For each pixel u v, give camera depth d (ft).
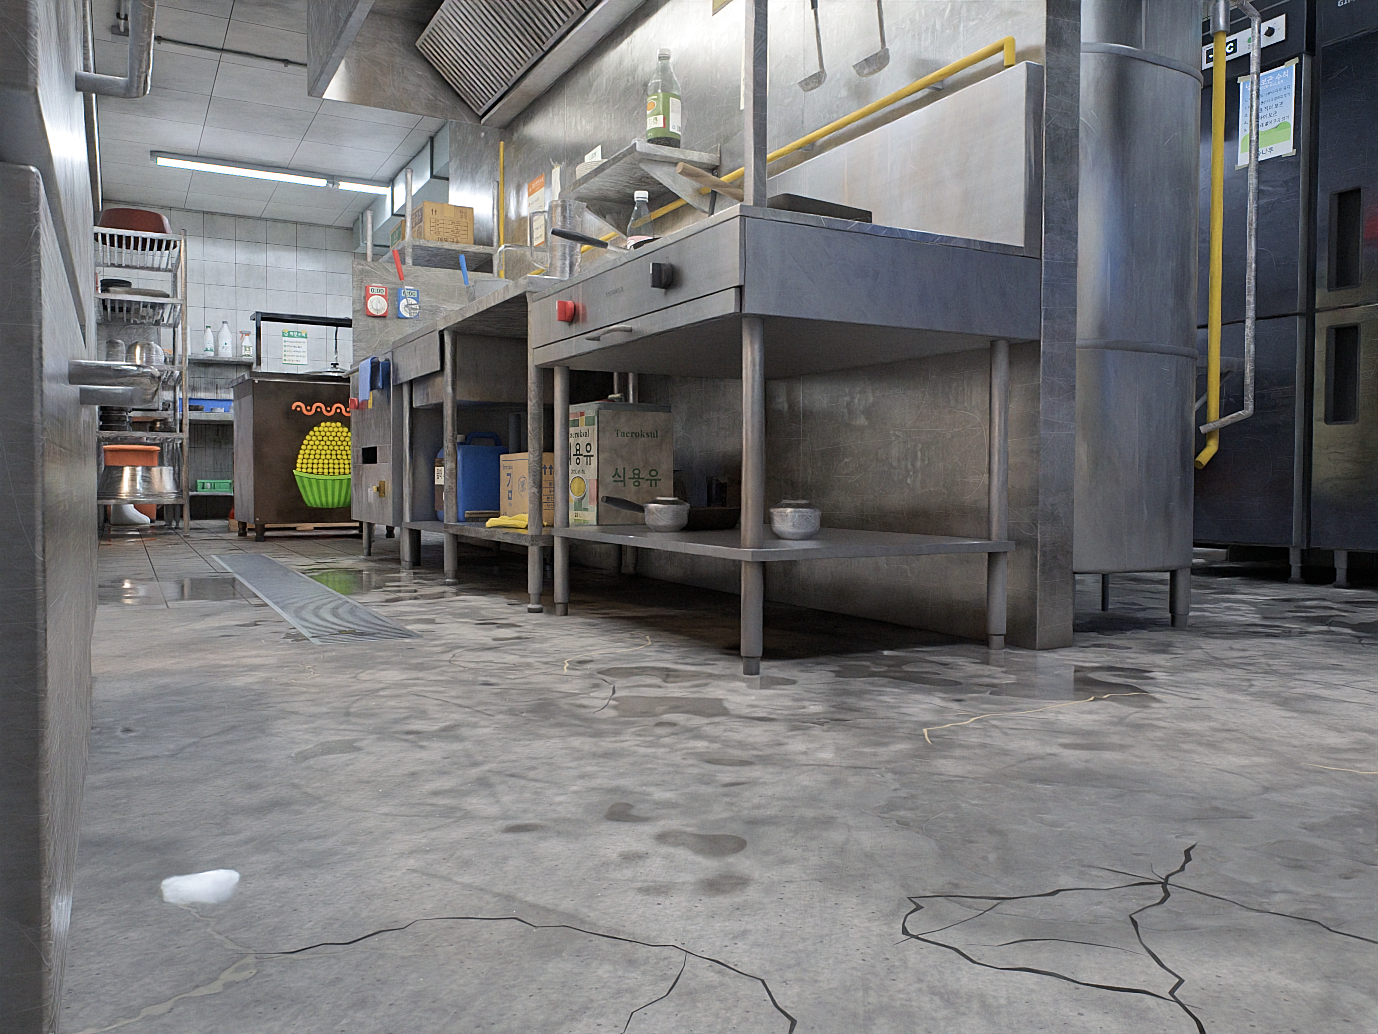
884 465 8.265
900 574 8.111
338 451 19.029
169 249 20.698
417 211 16.438
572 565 13.632
